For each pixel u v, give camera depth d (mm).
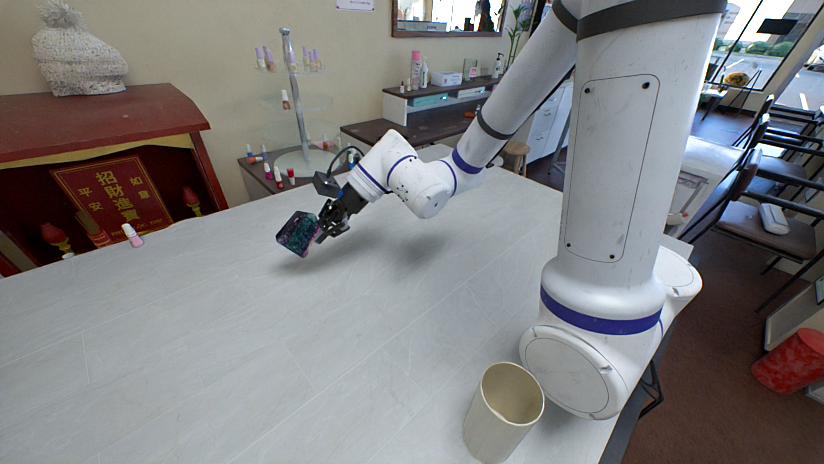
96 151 931
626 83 285
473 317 794
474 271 935
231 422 565
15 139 798
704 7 248
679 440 1276
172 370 636
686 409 1382
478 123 613
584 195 354
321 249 974
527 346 487
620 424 607
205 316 746
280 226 1058
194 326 722
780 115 3394
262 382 627
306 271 891
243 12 1321
